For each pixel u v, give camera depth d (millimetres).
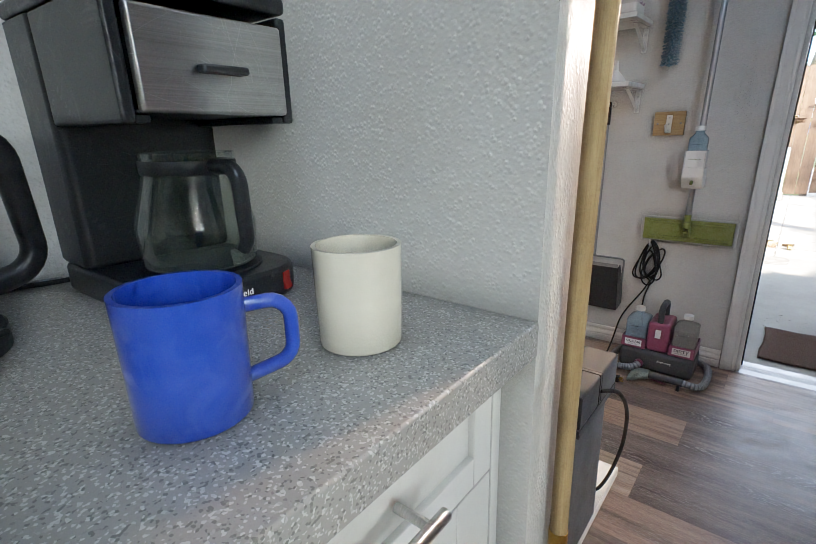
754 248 2063
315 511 266
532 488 563
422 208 548
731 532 1359
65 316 538
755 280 2099
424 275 570
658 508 1443
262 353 434
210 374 303
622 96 2242
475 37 459
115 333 293
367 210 603
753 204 2024
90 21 415
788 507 1445
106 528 246
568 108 459
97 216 574
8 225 645
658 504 1458
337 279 400
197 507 257
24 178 469
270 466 286
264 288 560
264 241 759
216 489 270
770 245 4380
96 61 427
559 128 451
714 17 1973
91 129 555
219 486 272
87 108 464
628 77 2209
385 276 407
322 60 588
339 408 344
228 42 479
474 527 543
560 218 492
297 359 421
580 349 527
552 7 411
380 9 518
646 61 2151
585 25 457
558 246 501
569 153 481
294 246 714
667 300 2198
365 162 585
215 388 307
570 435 560
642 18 1950
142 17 417
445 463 481
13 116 631
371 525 396
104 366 418
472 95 476
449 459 486
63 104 497
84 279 592
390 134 551
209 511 254
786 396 2017
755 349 2432
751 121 1978
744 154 2017
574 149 490
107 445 311
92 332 492
